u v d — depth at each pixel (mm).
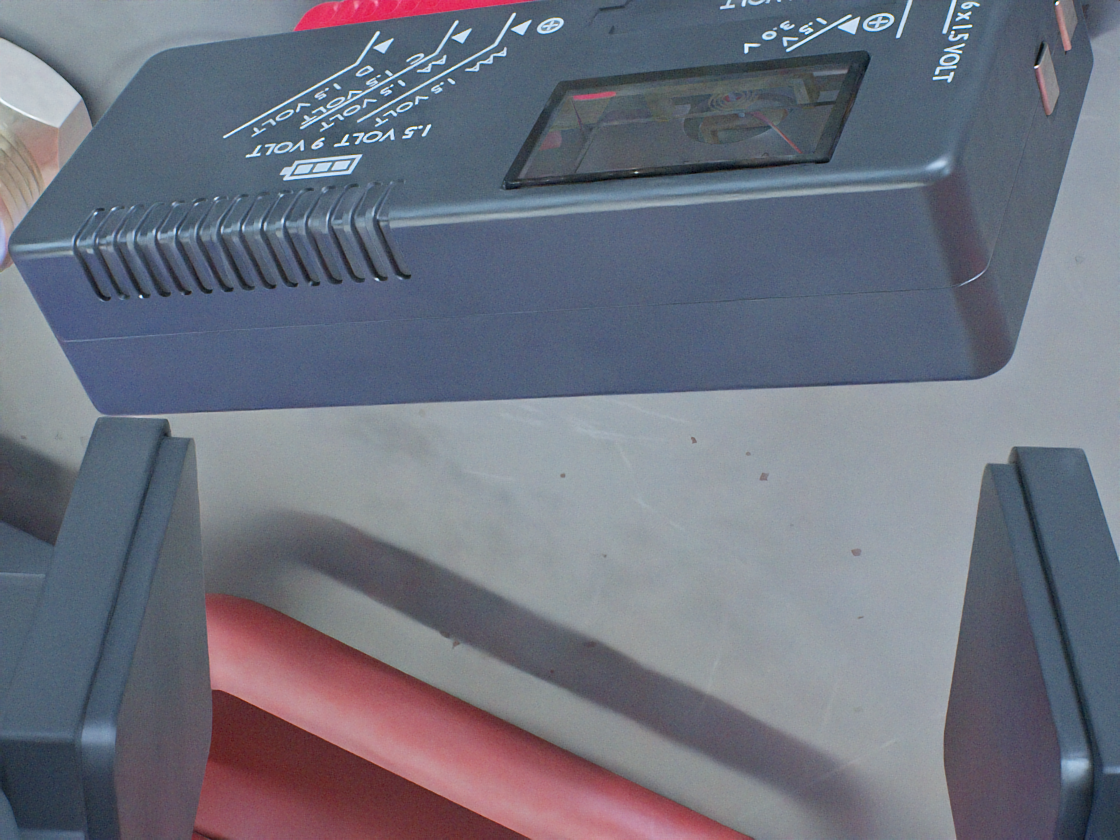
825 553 340
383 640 387
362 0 286
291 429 359
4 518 398
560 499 350
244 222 249
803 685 361
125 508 167
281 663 354
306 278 250
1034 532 170
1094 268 291
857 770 370
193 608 182
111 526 165
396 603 379
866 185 218
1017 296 232
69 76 325
